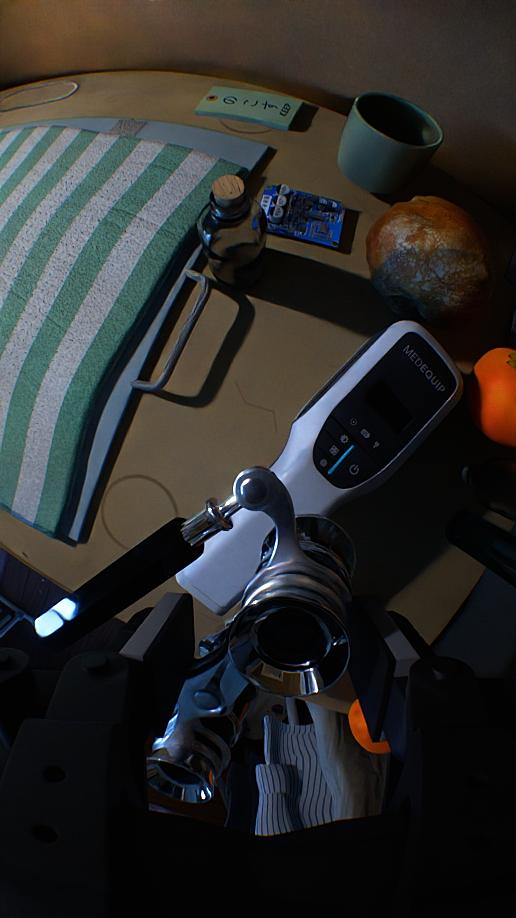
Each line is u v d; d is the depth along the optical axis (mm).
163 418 247
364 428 193
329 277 229
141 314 223
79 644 1191
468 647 730
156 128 194
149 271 217
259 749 1294
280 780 344
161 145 195
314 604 63
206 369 241
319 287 230
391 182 183
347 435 193
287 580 73
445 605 279
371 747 247
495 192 212
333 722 355
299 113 196
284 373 242
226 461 253
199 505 259
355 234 222
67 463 242
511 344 231
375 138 143
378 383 190
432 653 64
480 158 181
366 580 272
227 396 245
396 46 85
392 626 71
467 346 238
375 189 198
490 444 252
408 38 67
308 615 68
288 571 79
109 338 226
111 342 226
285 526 79
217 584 208
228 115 191
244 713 116
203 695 83
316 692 66
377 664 63
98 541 265
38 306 221
